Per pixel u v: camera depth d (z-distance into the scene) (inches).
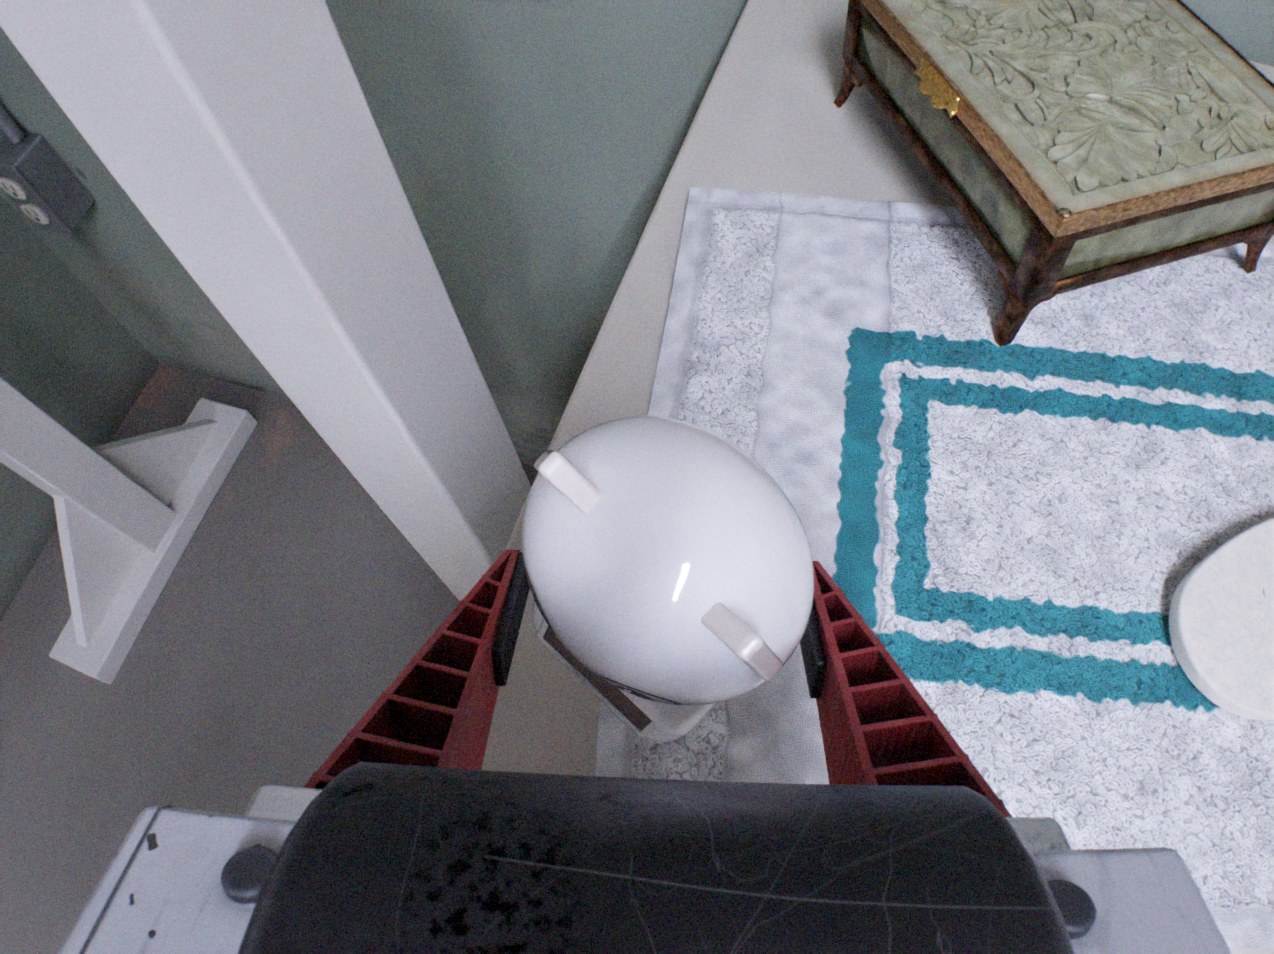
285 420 46.64
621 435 3.99
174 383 48.66
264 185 9.40
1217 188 8.76
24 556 42.94
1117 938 2.91
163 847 3.20
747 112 13.16
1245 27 13.68
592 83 20.44
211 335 42.86
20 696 40.13
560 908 2.18
